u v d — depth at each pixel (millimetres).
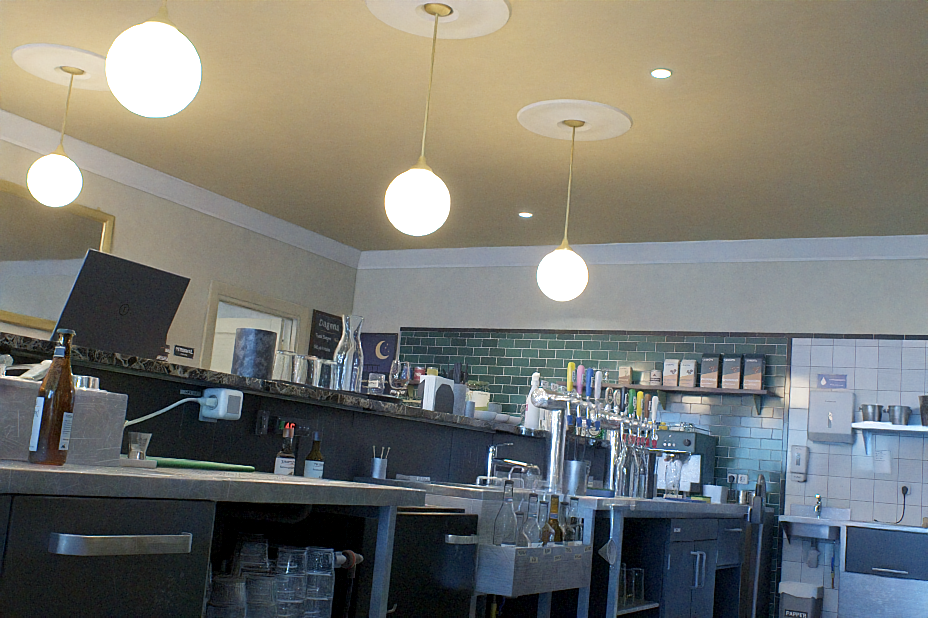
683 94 4823
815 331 7218
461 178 6581
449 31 4347
